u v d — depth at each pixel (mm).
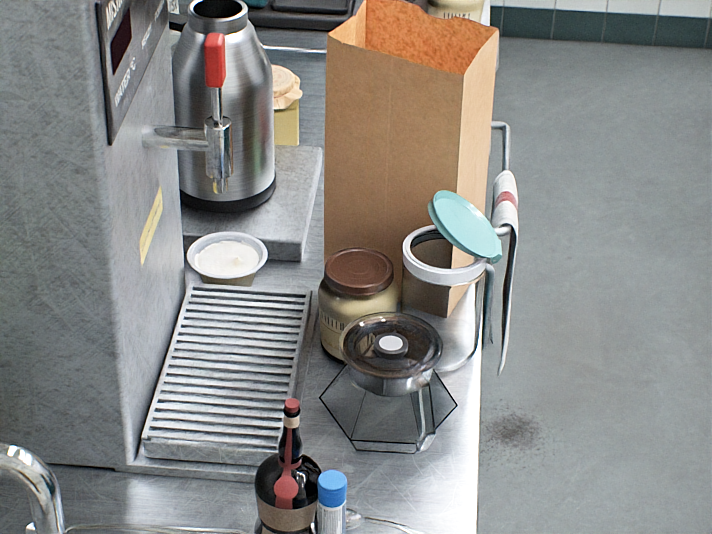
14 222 1185
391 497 1331
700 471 2649
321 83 2000
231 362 1435
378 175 1482
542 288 3114
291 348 1451
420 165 1447
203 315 1492
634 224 3330
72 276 1213
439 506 1323
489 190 3440
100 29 1091
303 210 1677
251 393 1391
